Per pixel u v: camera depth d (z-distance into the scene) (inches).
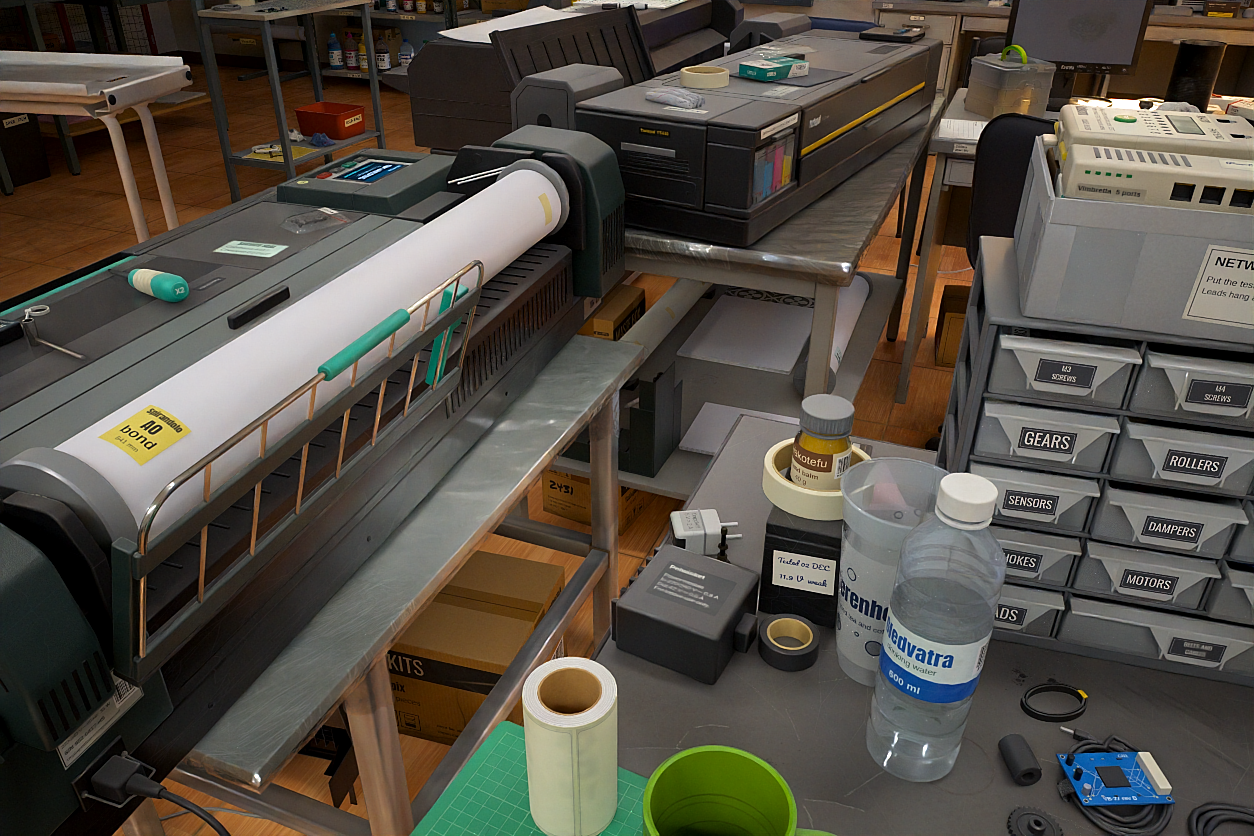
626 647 29.47
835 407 29.50
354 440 37.64
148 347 38.67
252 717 32.95
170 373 36.92
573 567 79.96
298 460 35.82
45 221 158.87
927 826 24.32
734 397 88.46
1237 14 168.22
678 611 28.48
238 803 48.14
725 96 65.24
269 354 33.62
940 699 23.68
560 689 23.54
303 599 36.09
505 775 25.49
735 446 40.54
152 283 41.84
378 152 61.94
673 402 77.22
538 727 21.97
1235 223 22.48
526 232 50.61
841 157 72.04
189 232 51.03
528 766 23.35
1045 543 27.65
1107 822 24.27
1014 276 27.71
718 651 27.82
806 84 68.34
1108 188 23.36
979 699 28.10
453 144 92.80
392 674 61.45
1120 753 25.79
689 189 61.31
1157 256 23.38
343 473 33.74
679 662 28.62
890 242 151.94
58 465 26.23
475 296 38.62
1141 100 100.91
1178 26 186.85
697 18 120.33
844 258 60.69
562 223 55.25
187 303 42.54
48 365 37.10
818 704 27.89
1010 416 25.83
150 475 28.17
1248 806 24.90
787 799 20.40
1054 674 28.98
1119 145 24.88
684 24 116.33
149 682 28.73
